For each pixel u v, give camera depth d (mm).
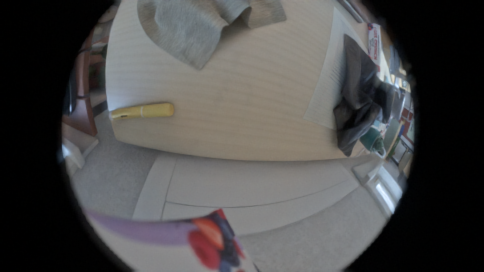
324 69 135
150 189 114
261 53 119
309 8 82
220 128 161
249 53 117
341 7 66
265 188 170
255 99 148
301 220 130
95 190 64
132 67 95
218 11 69
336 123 185
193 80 124
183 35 89
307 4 79
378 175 352
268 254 84
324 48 117
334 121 192
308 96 156
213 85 131
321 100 162
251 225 111
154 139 153
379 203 111
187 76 120
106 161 119
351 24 83
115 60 79
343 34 100
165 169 153
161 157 170
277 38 110
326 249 73
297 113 168
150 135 148
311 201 152
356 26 83
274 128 175
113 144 159
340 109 160
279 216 126
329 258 55
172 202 113
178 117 143
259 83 138
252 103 150
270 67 129
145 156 176
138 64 96
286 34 107
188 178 154
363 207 131
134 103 119
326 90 154
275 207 139
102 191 73
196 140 165
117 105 112
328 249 72
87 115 88
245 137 175
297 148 208
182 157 187
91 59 226
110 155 134
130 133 139
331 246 75
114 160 132
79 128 87
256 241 102
